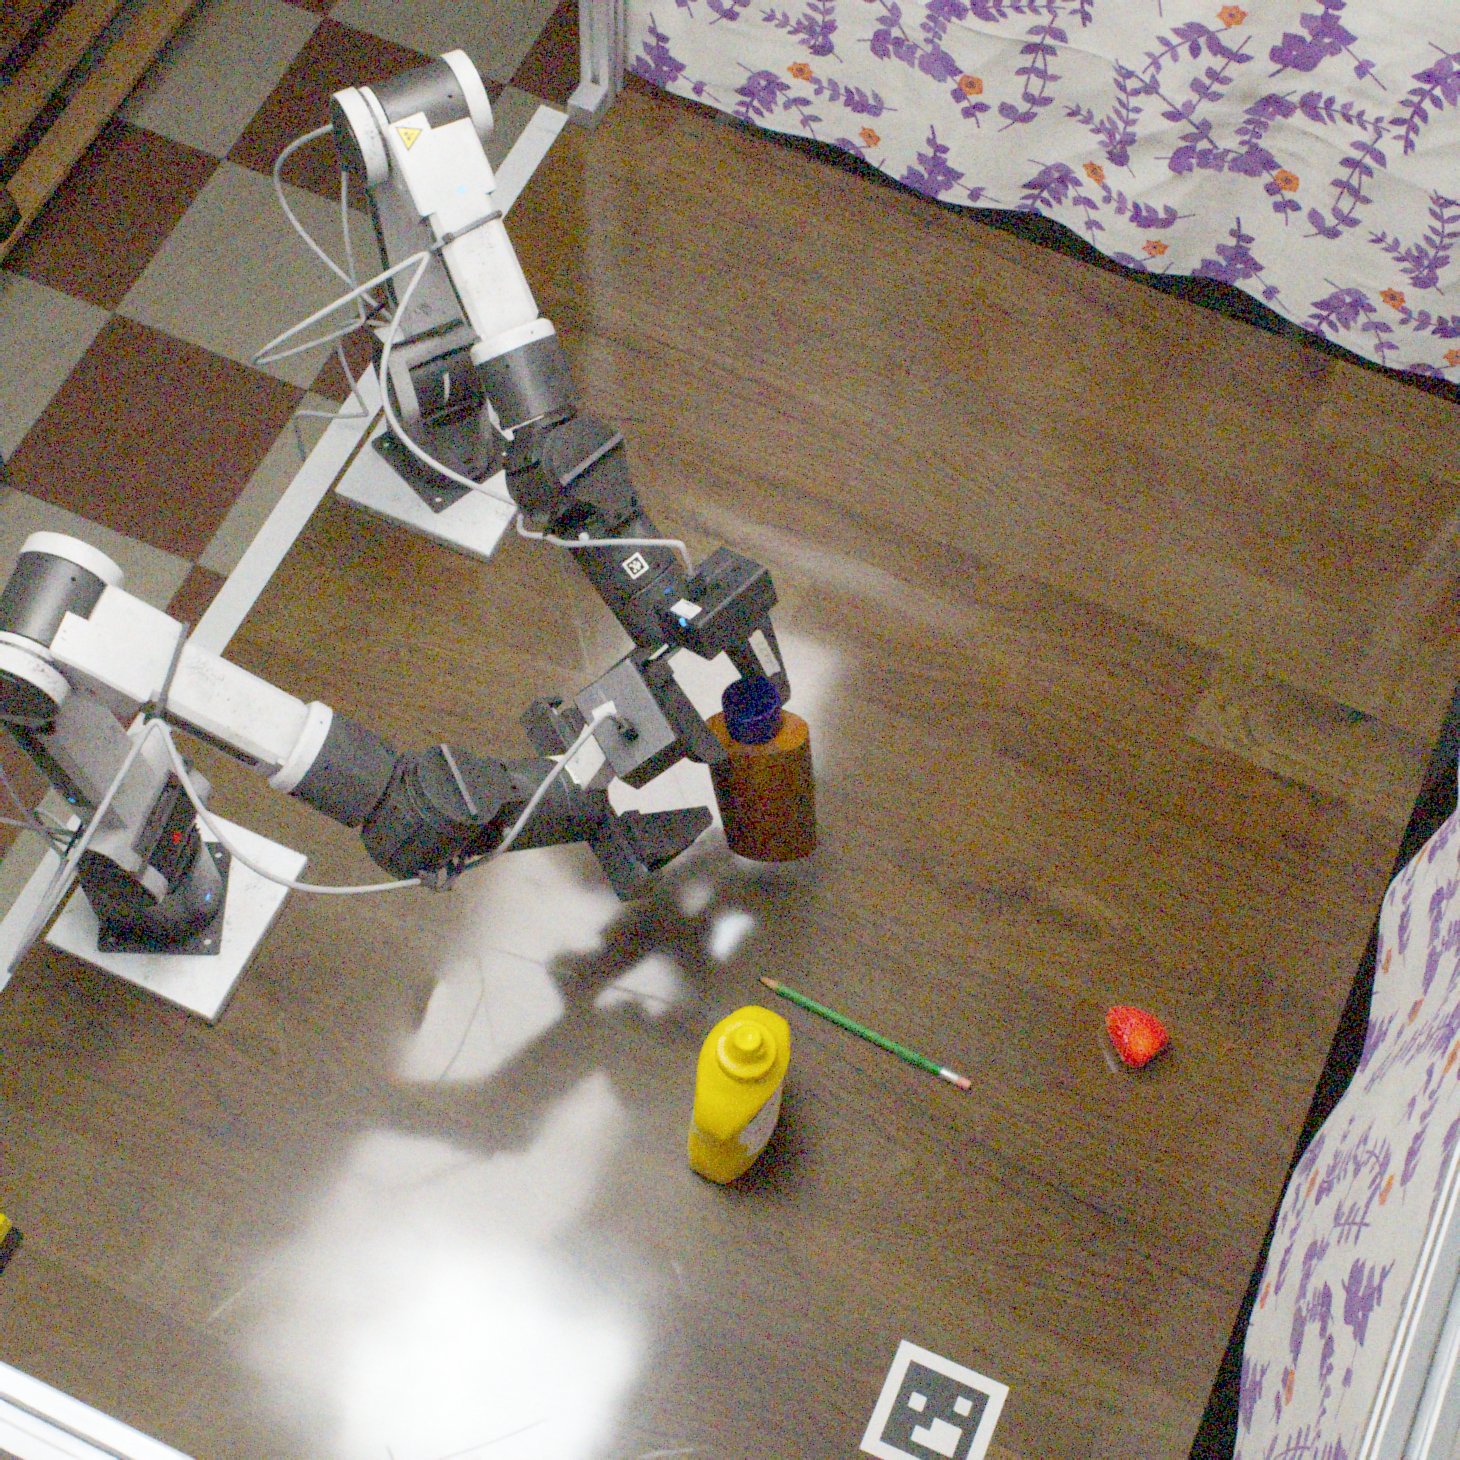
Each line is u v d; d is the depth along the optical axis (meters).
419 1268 1.534
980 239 1.961
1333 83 1.708
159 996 1.603
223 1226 1.542
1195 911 1.677
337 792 1.295
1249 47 1.701
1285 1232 1.530
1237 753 1.739
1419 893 1.583
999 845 1.696
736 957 1.646
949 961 1.651
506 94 3.215
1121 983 1.649
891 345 1.905
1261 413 1.887
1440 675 1.778
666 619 1.418
